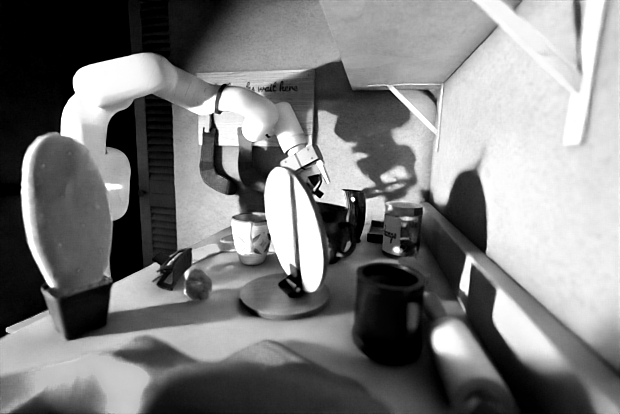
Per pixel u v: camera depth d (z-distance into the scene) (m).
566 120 0.295
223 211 1.163
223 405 0.198
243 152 1.084
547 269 0.312
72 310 0.373
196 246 0.756
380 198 1.033
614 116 0.237
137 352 0.258
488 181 0.485
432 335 0.346
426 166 0.988
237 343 0.379
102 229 0.389
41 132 1.788
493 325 0.359
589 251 0.255
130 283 0.539
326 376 0.315
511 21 0.273
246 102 0.725
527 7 0.389
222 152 1.131
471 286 0.443
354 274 0.607
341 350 0.371
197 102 0.734
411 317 0.338
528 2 0.387
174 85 0.706
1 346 0.367
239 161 1.087
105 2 2.153
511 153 0.408
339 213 0.629
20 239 1.714
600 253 0.243
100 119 0.705
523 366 0.288
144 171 1.396
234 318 0.436
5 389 0.246
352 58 0.659
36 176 0.345
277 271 0.613
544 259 0.318
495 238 0.445
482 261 0.440
